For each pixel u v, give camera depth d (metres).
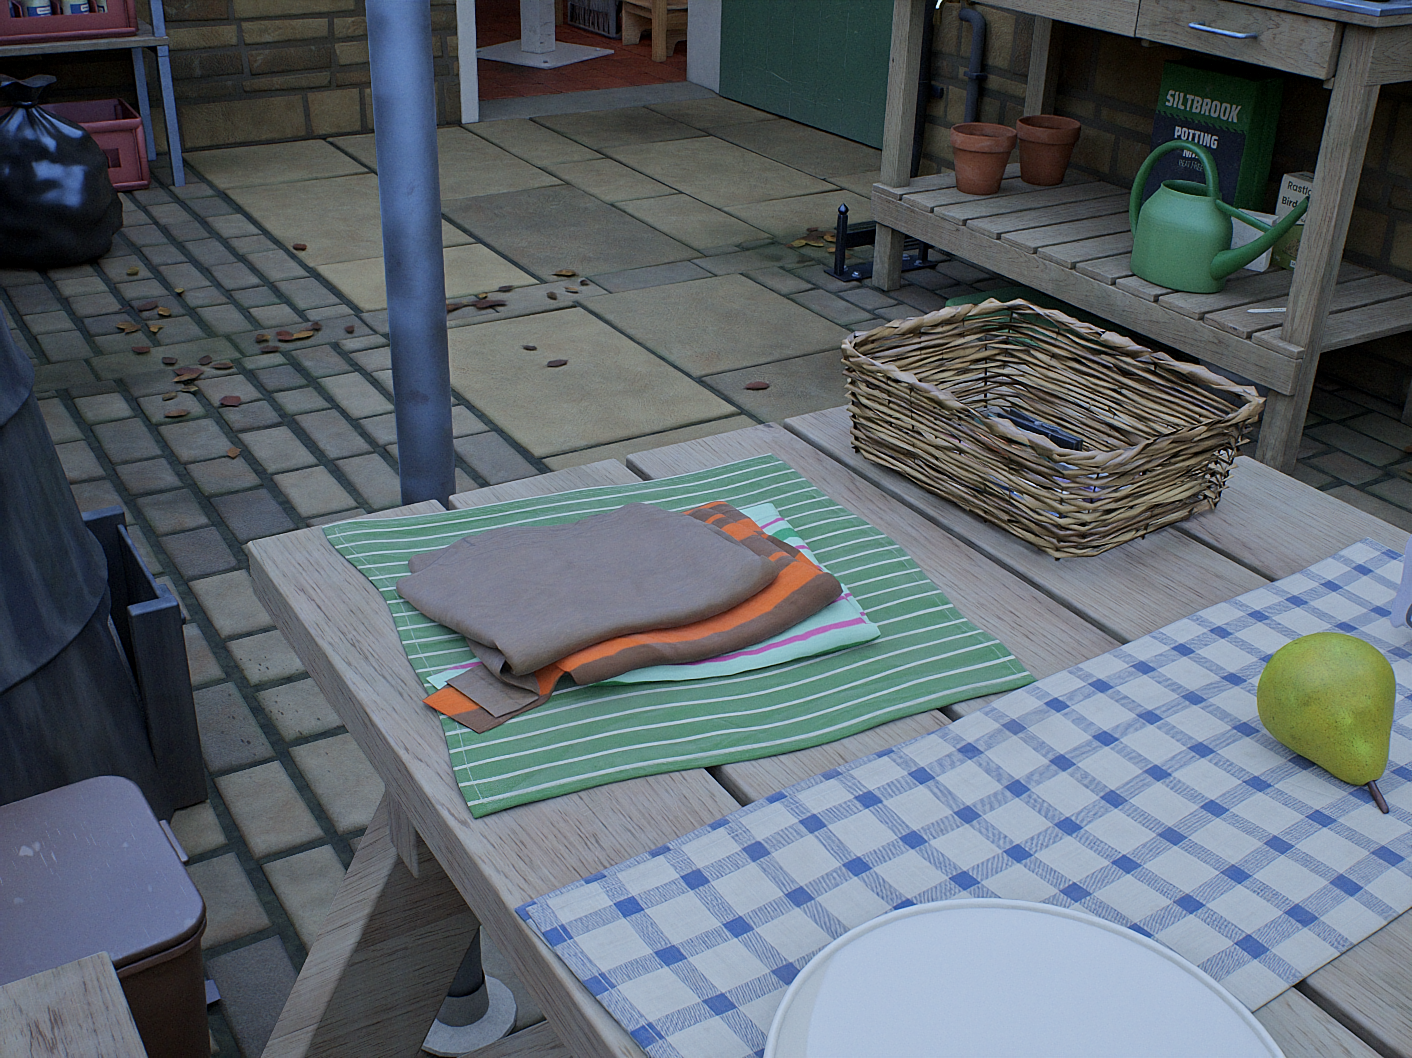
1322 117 3.211
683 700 0.850
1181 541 1.038
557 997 0.671
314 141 4.953
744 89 5.562
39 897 1.348
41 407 3.019
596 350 3.369
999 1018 0.630
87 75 4.542
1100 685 0.871
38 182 3.614
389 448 2.890
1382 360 3.219
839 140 5.167
